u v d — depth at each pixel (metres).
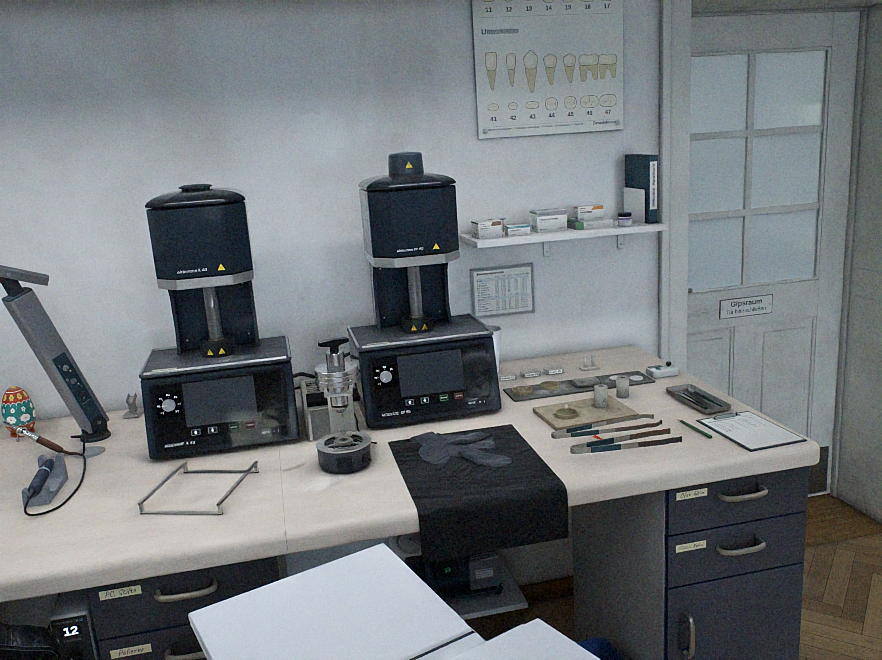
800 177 3.260
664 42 2.582
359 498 1.765
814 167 3.265
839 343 3.461
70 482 1.952
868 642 2.627
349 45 2.390
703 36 3.010
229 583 1.658
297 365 2.577
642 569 2.044
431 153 2.520
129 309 2.419
